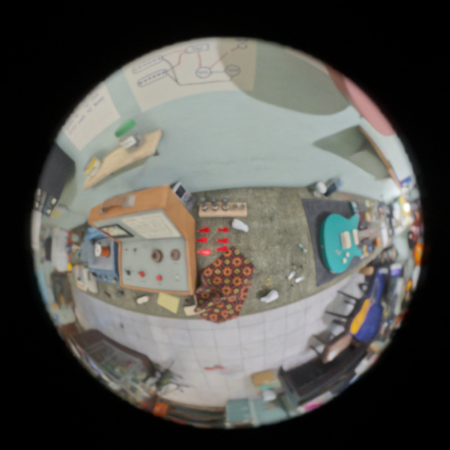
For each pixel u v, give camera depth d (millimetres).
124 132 121
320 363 670
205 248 495
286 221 528
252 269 463
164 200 232
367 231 427
